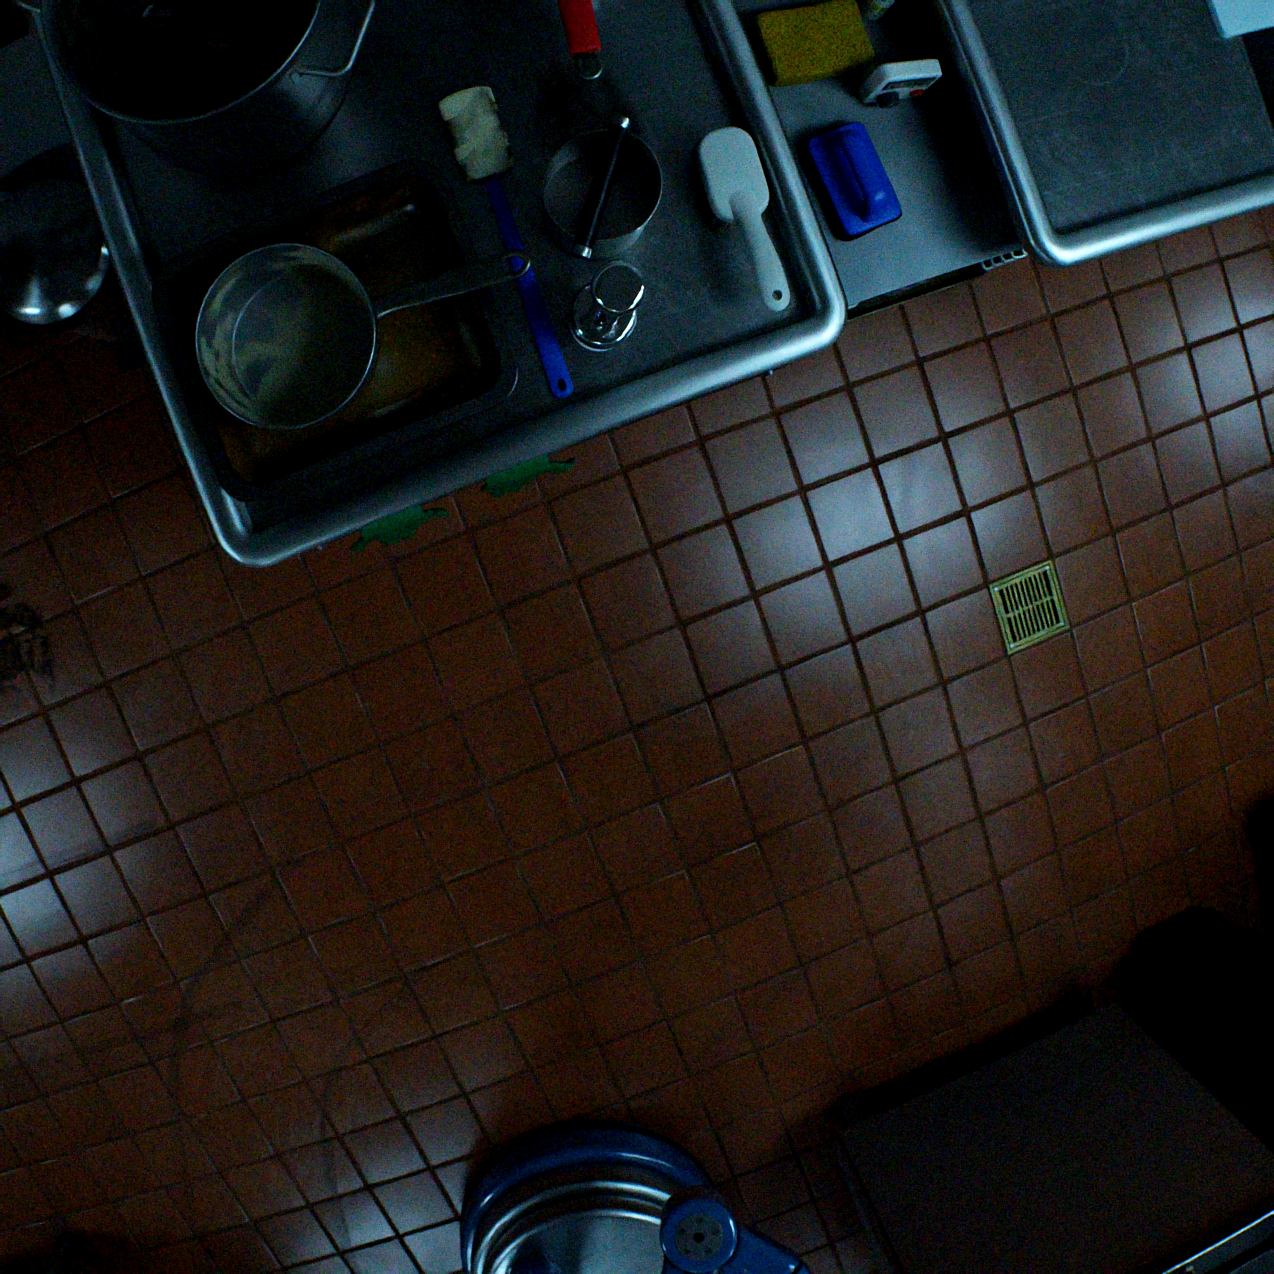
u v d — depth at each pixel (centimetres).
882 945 228.0
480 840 213.9
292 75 87.9
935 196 122.4
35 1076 213.3
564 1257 202.8
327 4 87.4
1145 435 213.8
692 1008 225.9
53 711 199.9
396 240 104.8
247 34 102.6
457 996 219.6
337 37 94.3
